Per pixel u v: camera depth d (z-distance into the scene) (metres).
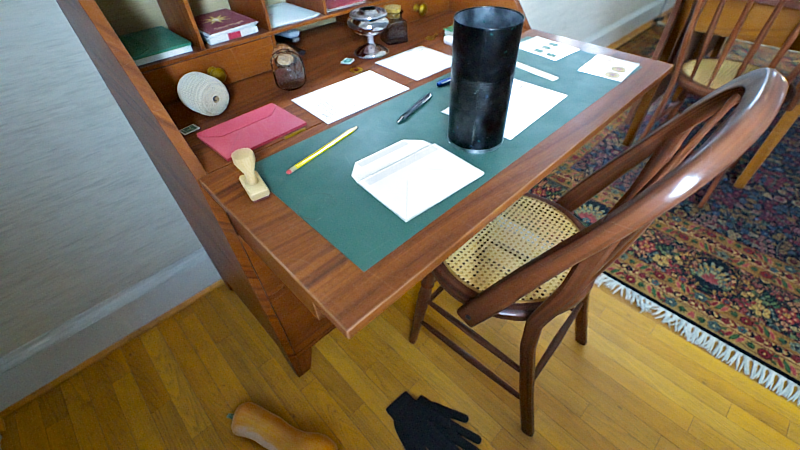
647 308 1.280
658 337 1.212
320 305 0.437
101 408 1.093
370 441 1.015
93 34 0.614
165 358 1.199
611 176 0.861
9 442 1.034
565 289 0.619
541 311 0.707
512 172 0.607
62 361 1.130
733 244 1.481
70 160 0.918
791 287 1.331
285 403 1.091
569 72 0.873
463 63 0.552
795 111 1.460
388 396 1.099
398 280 0.458
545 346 1.199
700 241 1.496
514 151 0.648
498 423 1.041
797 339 1.190
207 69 0.820
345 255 0.487
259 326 1.274
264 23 0.874
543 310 0.700
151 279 1.217
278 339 0.990
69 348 1.126
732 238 1.504
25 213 0.907
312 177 0.607
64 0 0.656
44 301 1.031
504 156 0.638
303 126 0.724
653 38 3.107
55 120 0.862
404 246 0.497
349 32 1.108
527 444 1.001
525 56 0.946
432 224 0.526
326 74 0.896
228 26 0.840
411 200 0.555
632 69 0.878
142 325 1.262
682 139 0.711
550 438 1.010
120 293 1.167
